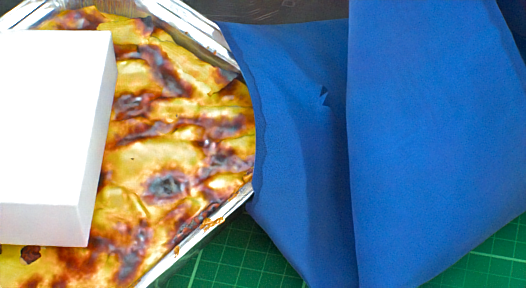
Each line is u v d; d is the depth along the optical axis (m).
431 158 0.547
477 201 0.568
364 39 0.530
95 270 0.576
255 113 0.594
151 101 0.631
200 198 0.597
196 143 0.615
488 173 0.564
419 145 0.544
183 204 0.593
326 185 0.598
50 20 0.667
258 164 0.583
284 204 0.587
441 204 0.558
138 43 0.652
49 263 0.579
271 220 0.589
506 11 0.563
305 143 0.595
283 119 0.597
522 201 0.590
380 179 0.551
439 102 0.536
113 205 0.596
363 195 0.560
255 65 0.619
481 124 0.548
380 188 0.553
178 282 0.612
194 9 0.655
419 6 0.515
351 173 0.567
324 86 0.618
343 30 0.680
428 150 0.545
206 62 0.639
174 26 0.657
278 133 0.592
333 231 0.601
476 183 0.563
